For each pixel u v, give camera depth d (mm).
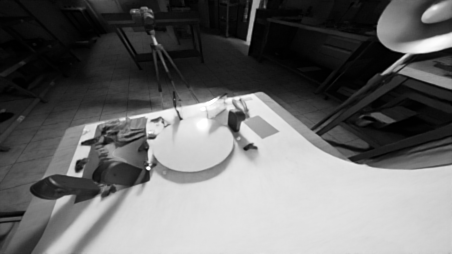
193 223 299
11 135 1392
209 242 242
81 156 473
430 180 212
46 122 1536
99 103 1809
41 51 2049
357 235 145
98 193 385
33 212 352
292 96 1980
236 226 266
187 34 3874
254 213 290
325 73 2156
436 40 343
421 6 345
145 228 308
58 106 1753
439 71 603
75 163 453
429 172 246
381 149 872
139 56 2650
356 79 2075
